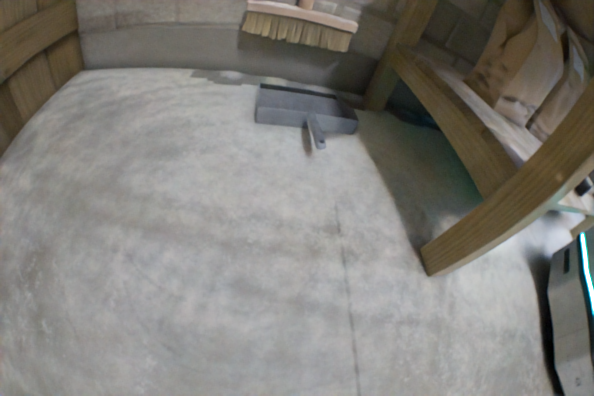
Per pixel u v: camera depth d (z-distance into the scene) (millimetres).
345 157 500
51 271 182
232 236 321
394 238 392
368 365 242
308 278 310
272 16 502
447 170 594
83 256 221
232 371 204
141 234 278
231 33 535
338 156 493
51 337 126
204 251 294
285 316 267
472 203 531
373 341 266
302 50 598
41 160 271
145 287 235
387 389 220
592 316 164
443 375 237
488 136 260
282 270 308
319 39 544
